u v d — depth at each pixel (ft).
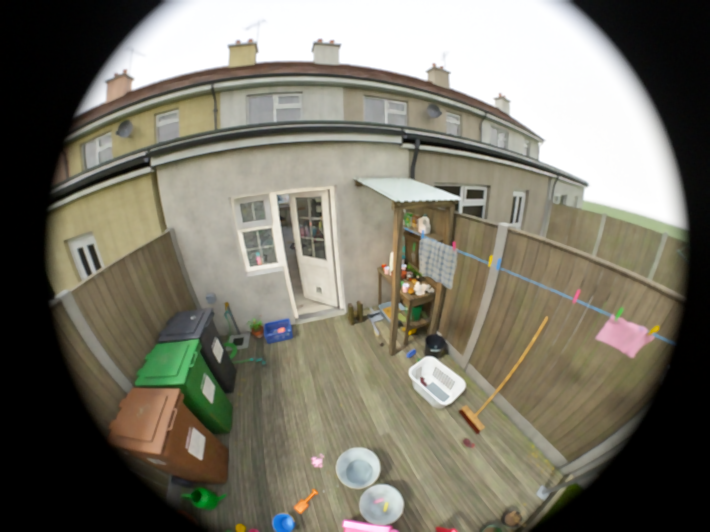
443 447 4.217
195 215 6.555
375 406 5.828
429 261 5.209
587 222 12.435
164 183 5.577
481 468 3.331
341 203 8.777
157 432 1.777
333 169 8.133
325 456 4.130
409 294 7.934
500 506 2.135
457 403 5.594
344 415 5.827
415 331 9.173
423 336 9.023
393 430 4.953
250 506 2.330
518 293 4.651
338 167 8.178
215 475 2.540
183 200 6.154
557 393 3.249
